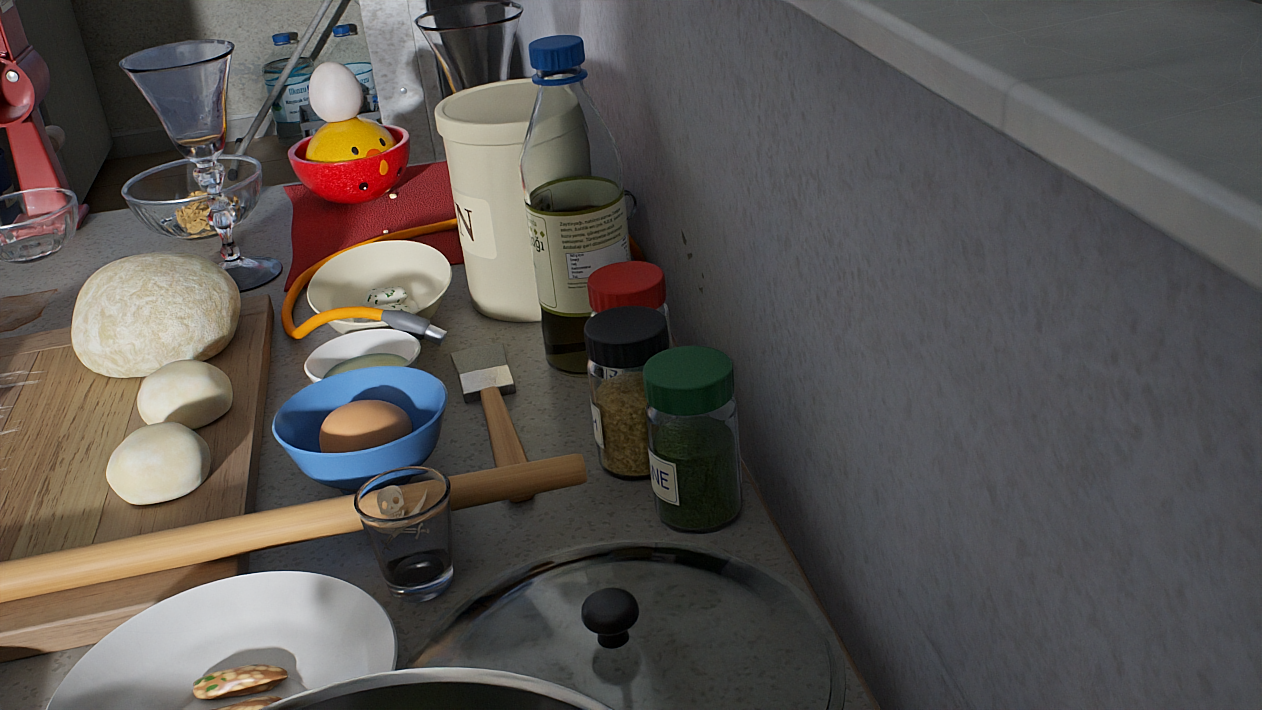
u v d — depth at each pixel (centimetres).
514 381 82.5
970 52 28.5
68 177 331.4
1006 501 42.2
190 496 70.5
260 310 92.2
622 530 66.7
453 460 74.6
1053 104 24.9
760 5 59.7
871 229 50.3
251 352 86.2
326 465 67.8
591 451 74.0
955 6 32.4
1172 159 21.6
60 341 90.7
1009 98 26.4
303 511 64.6
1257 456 28.5
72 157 337.9
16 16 112.8
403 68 139.9
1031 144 25.8
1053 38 28.9
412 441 68.4
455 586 63.8
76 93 354.5
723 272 77.4
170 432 70.4
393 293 92.9
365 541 68.1
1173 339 30.9
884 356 51.5
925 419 48.2
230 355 86.0
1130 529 34.6
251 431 76.4
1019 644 43.4
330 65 110.4
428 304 86.3
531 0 152.4
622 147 106.1
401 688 42.2
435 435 70.6
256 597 60.3
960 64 28.4
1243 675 30.6
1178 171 21.2
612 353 66.7
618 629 53.0
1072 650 39.4
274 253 106.9
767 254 66.5
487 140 83.5
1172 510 32.3
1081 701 39.5
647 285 72.4
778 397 69.6
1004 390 40.8
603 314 69.6
